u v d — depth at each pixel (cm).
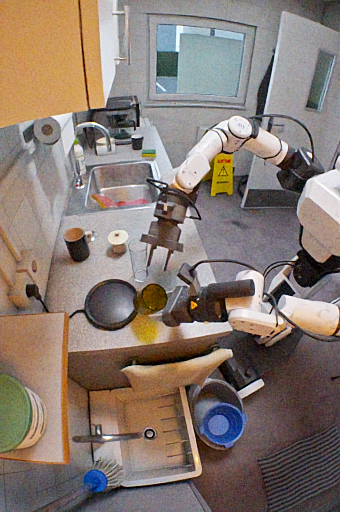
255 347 138.9
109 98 202.5
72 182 126.5
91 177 132.7
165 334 68.9
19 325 40.3
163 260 88.6
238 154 294.5
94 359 70.7
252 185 240.9
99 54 18.3
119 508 51.0
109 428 93.6
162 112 238.9
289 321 40.7
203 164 60.7
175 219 60.8
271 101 171.8
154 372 70.2
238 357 132.6
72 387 85.0
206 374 81.7
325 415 118.1
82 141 162.3
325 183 60.8
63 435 28.2
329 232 61.0
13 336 38.6
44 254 79.9
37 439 26.2
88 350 64.2
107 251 90.9
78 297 76.3
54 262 86.2
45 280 78.1
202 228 239.1
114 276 82.9
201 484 95.9
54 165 96.2
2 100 18.8
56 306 73.4
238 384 122.3
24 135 62.7
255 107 245.6
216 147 64.7
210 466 103.3
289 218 258.4
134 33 168.3
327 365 142.7
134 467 100.3
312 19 157.6
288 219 256.9
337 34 118.5
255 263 209.3
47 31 15.0
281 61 143.7
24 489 31.8
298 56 139.1
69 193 118.6
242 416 101.1
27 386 32.7
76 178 111.4
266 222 250.6
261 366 130.2
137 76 203.5
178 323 57.0
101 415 97.7
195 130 261.5
